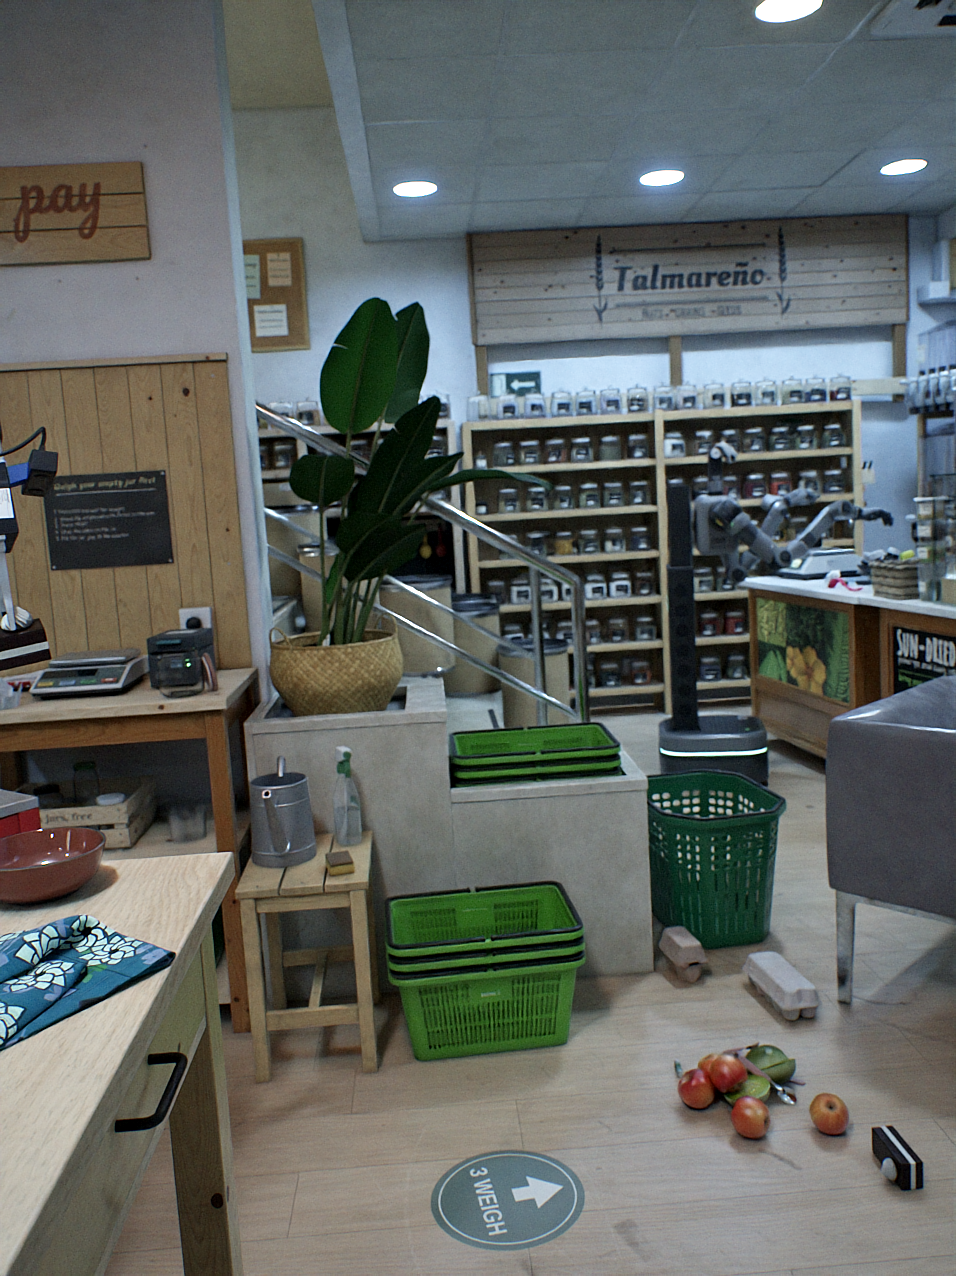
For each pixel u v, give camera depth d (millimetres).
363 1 3201
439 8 3275
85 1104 769
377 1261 1845
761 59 3813
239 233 3066
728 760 4530
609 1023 2626
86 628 3003
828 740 2588
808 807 4272
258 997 2421
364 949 2425
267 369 6162
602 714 6300
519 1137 2179
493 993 2474
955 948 2929
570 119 4310
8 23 2821
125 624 3007
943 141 4877
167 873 1260
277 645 2900
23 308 2908
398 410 3153
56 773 3063
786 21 3499
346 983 2849
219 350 2948
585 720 3381
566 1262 1817
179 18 2842
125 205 2872
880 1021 2560
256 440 3139
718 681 6212
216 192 2899
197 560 2997
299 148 6028
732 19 3473
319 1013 2444
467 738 3161
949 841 2396
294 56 5331
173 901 1167
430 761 2790
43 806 2957
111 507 2963
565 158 4805
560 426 6258
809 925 3137
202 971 1263
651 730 5805
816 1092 2278
